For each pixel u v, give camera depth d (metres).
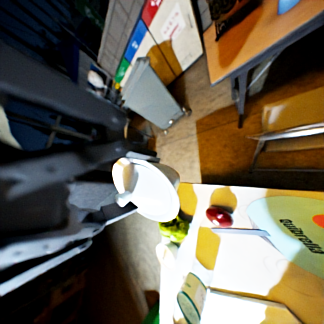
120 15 1.284
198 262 0.325
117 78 1.640
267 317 0.201
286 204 0.218
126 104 0.953
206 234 0.324
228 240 0.280
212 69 0.443
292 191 0.217
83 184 0.733
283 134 0.211
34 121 4.722
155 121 1.251
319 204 0.190
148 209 0.088
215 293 0.270
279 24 0.296
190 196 0.394
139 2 1.186
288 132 0.205
